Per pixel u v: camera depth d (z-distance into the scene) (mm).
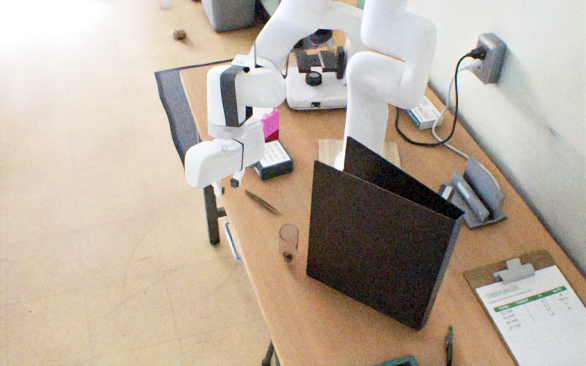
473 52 1410
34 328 1952
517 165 1453
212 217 2148
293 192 1391
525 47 1318
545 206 1371
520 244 1282
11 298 2039
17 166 2566
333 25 1499
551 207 1349
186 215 2369
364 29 1175
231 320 2012
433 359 1071
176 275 2148
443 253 952
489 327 1122
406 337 1107
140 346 1923
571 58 1174
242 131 1159
